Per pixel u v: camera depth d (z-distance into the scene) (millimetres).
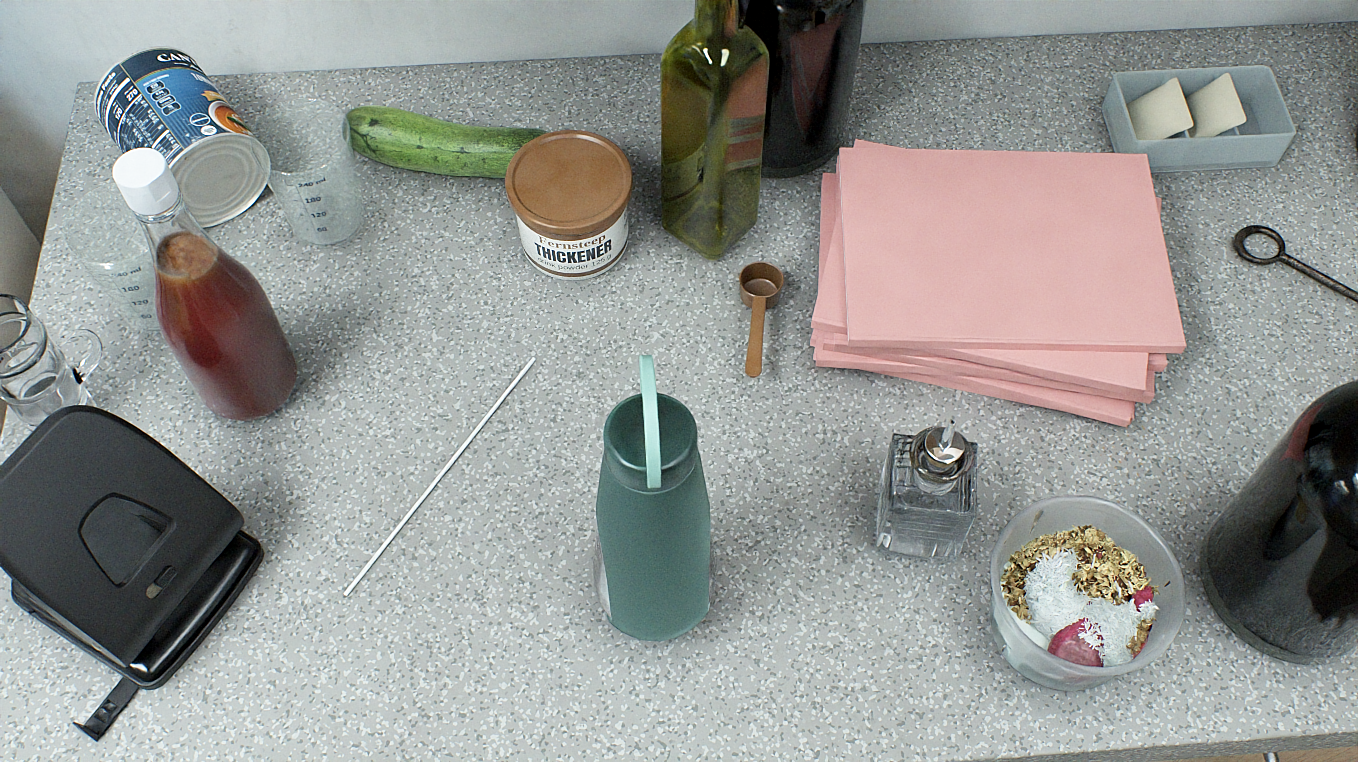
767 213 1052
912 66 1133
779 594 888
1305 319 1003
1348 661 865
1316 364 982
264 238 1037
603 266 1013
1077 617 821
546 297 1010
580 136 998
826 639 872
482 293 1011
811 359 982
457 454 937
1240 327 999
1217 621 879
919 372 954
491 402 962
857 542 907
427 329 994
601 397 965
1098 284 940
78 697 849
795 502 922
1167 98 1065
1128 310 928
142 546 881
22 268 1213
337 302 1006
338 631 873
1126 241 959
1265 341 992
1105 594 843
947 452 816
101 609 791
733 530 911
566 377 973
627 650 867
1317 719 846
